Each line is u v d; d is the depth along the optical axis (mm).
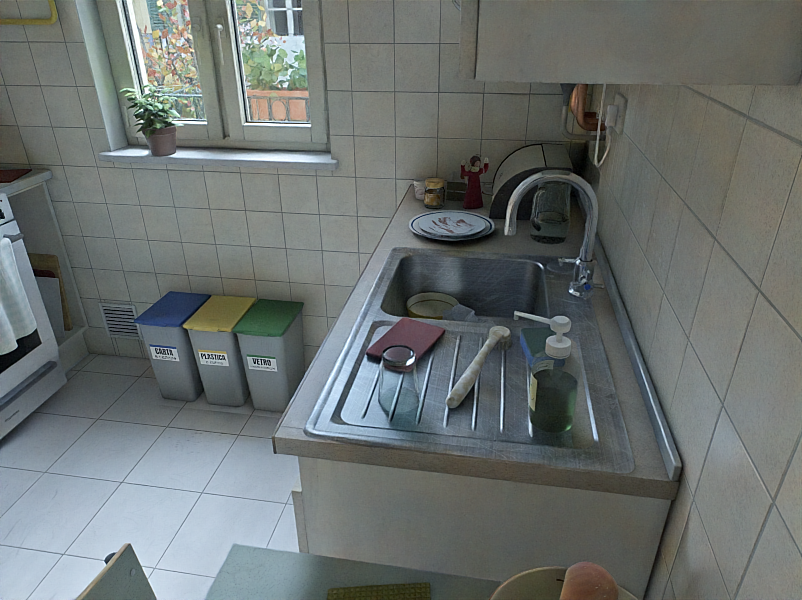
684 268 858
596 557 897
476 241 1615
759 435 591
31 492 1999
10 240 2063
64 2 2043
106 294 2609
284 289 2437
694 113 865
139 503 1951
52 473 2081
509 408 959
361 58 1961
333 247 2307
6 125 2305
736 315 666
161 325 2235
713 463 701
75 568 1729
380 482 902
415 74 1955
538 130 1971
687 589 755
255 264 2404
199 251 2421
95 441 2229
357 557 993
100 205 2400
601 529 869
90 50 2130
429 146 2058
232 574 851
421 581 838
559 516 871
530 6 569
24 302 2140
